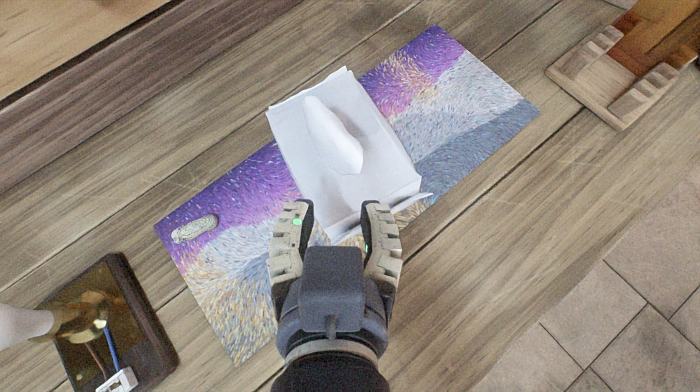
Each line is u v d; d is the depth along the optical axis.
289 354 0.110
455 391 0.304
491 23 0.442
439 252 0.346
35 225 0.381
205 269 0.351
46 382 0.325
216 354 0.325
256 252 0.354
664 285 1.104
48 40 0.304
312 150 0.302
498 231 0.350
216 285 0.345
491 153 0.377
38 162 0.395
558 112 0.393
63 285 0.343
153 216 0.377
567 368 1.040
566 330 1.076
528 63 0.418
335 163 0.235
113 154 0.407
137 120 0.421
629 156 0.370
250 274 0.347
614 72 0.390
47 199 0.391
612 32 0.368
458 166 0.374
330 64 0.438
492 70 0.417
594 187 0.360
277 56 0.443
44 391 0.323
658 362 1.032
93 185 0.394
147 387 0.305
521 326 0.319
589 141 0.378
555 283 0.330
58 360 0.331
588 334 1.069
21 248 0.373
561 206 0.355
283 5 0.455
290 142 0.308
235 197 0.376
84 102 0.376
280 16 0.466
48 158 0.400
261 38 0.455
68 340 0.320
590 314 1.088
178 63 0.417
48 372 0.328
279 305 0.132
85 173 0.400
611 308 1.090
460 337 0.318
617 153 0.372
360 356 0.105
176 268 0.356
